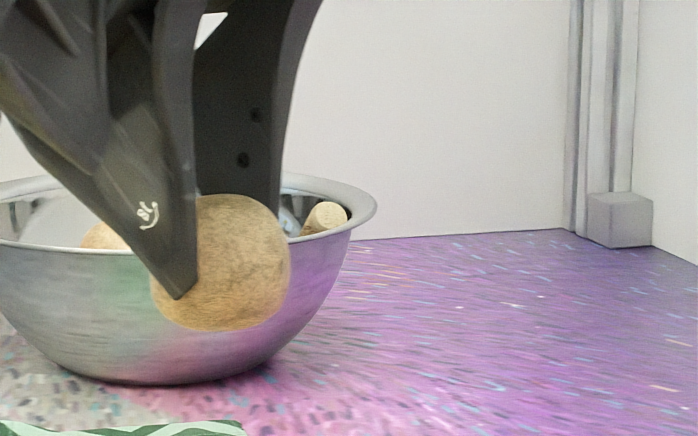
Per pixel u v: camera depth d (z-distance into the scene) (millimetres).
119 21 470
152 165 490
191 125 484
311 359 844
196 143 543
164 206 492
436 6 1128
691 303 970
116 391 786
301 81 1108
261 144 526
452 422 742
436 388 794
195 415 749
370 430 730
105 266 730
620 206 1118
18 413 750
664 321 927
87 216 919
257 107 524
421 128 1144
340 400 774
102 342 756
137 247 500
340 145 1127
